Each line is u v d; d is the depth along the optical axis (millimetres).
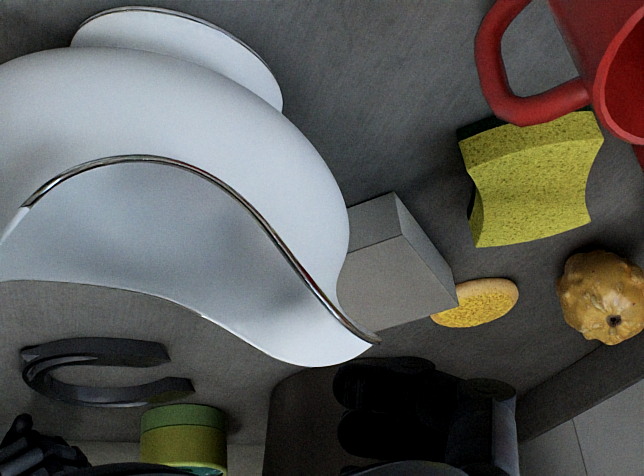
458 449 145
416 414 186
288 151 233
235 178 211
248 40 270
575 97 200
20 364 525
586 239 443
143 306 458
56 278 240
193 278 276
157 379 578
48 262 239
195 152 200
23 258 230
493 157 312
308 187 241
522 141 310
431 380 185
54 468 504
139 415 659
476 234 376
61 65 191
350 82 296
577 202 350
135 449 741
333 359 277
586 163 321
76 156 176
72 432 692
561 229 373
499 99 218
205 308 264
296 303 278
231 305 272
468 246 434
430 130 330
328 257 250
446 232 416
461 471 129
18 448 524
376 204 371
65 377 556
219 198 299
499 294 473
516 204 346
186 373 572
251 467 775
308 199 240
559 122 312
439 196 381
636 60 225
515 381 692
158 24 246
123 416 658
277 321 273
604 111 188
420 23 271
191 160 198
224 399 639
